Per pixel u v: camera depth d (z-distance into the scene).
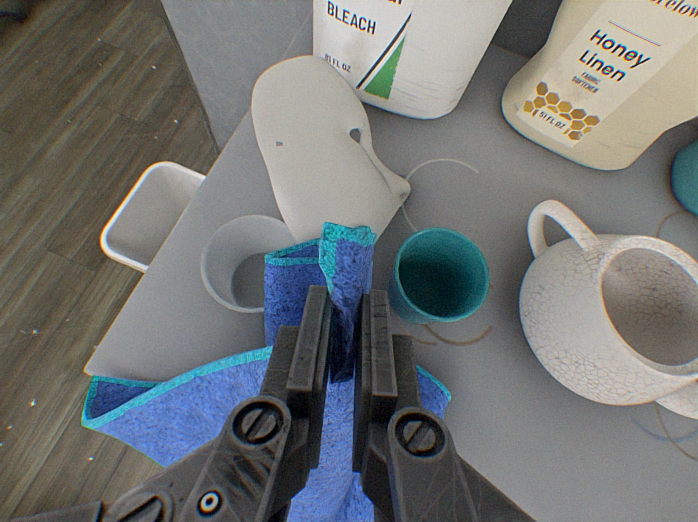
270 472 0.061
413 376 0.089
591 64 0.281
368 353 0.085
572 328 0.246
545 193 0.357
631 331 0.311
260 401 0.073
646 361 0.229
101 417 0.220
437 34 0.273
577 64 0.287
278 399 0.074
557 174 0.366
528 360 0.304
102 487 0.990
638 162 0.381
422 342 0.299
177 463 0.067
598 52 0.272
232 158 0.335
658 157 0.386
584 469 0.282
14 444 1.000
